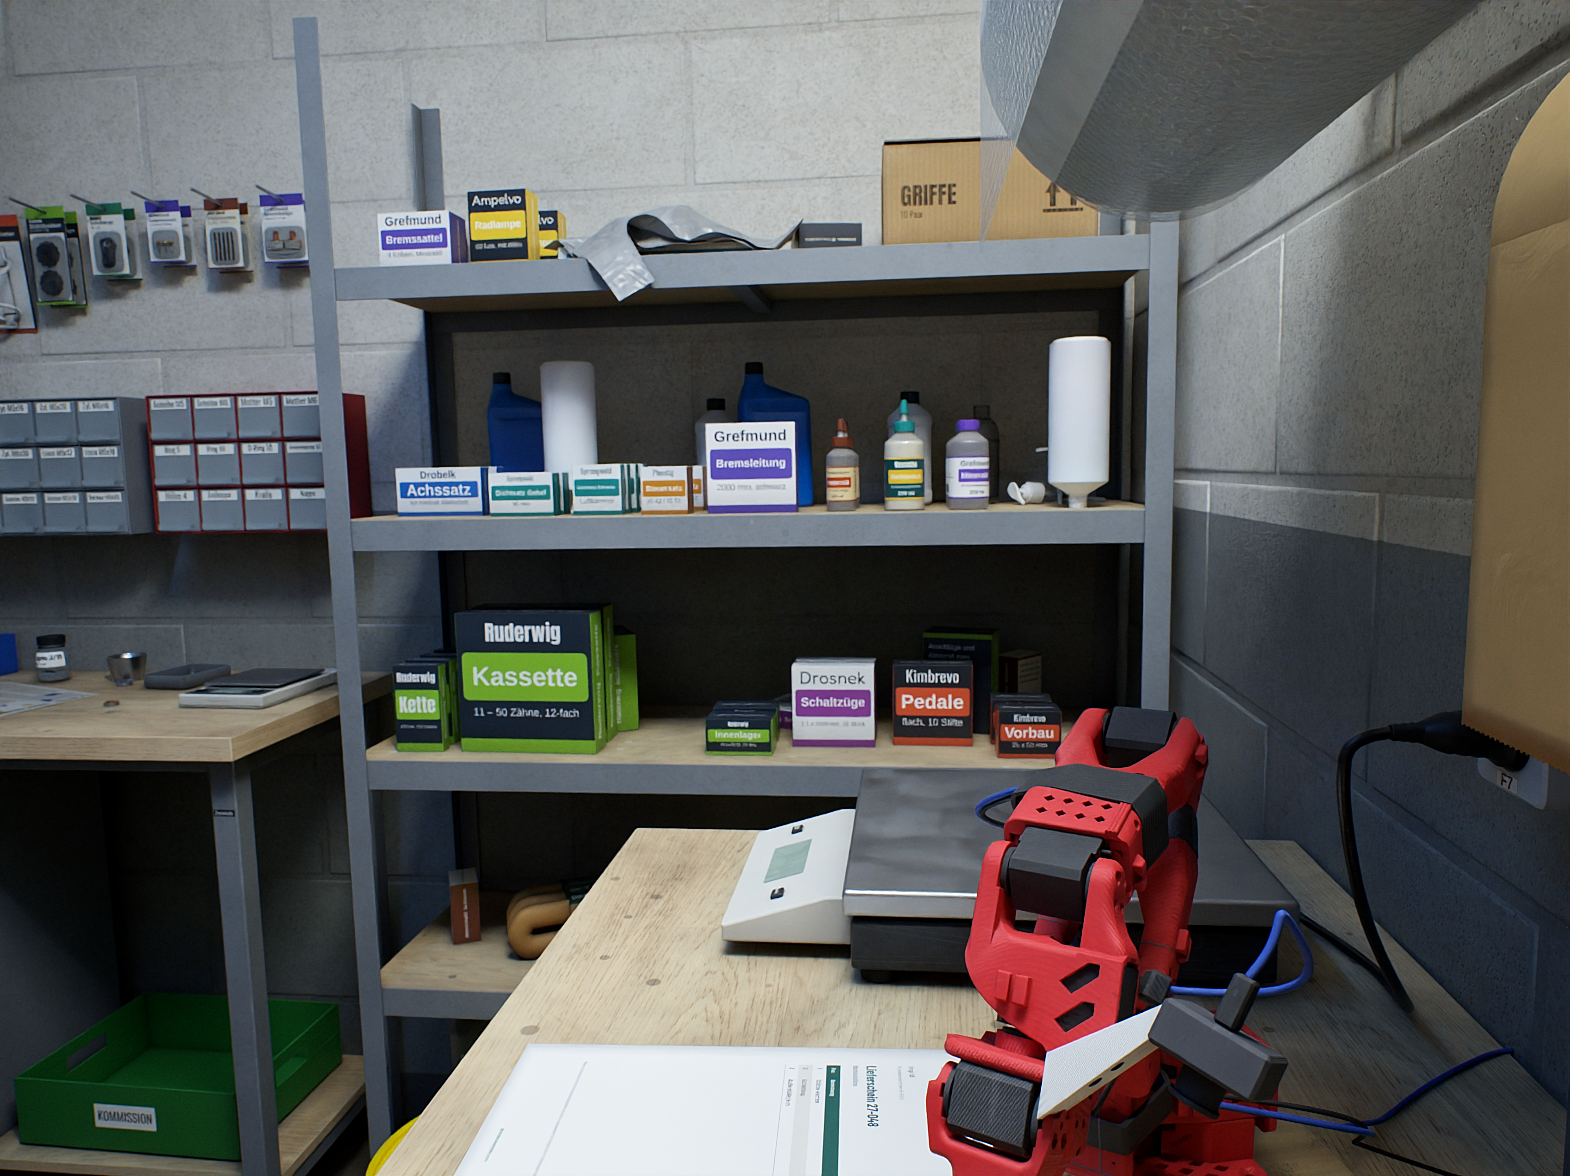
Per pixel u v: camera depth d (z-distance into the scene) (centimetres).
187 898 215.1
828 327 188.1
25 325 204.4
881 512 153.5
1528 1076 64.8
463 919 183.0
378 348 197.7
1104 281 174.2
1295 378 105.0
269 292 198.6
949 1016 73.1
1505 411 35.9
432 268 154.1
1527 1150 57.9
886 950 76.8
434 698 167.3
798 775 156.7
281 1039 205.7
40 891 192.4
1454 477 74.5
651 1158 58.6
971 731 165.0
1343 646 93.7
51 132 199.7
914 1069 66.7
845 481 157.7
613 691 175.1
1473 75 71.5
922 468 156.9
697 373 191.7
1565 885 62.0
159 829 213.9
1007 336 184.8
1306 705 102.7
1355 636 91.2
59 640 199.7
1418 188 79.3
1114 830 43.4
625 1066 67.7
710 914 90.5
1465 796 73.2
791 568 193.7
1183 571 148.9
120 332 202.7
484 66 189.4
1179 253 150.2
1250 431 119.2
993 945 42.8
